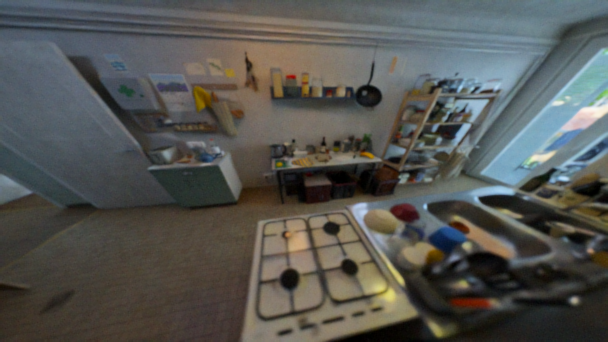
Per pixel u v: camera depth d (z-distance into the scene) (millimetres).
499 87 1905
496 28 1476
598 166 1070
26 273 1166
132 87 1207
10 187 2064
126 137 1371
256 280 511
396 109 1849
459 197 925
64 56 1014
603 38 1448
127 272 1165
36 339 835
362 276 520
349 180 2066
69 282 1103
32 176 1603
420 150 1900
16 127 1206
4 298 1015
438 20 1352
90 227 1600
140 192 1781
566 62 1641
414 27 1362
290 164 1573
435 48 1467
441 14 1308
